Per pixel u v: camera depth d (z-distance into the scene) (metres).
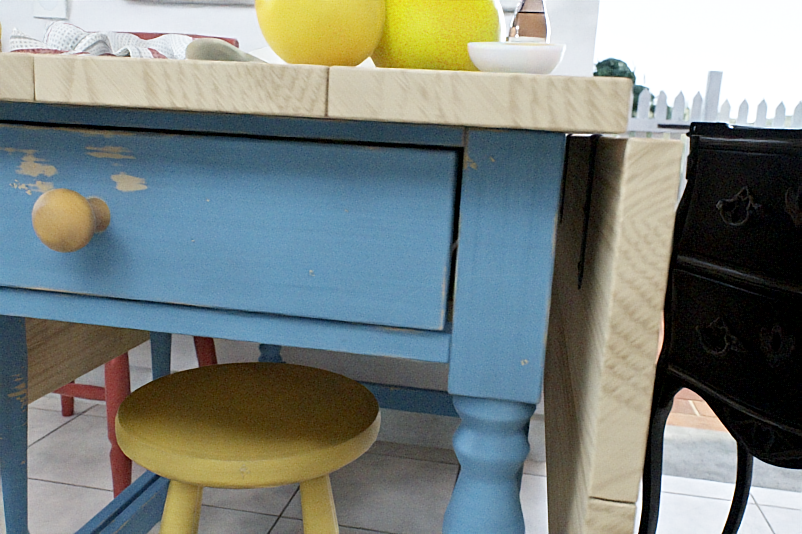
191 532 0.698
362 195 0.420
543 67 0.391
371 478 1.482
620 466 0.371
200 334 0.463
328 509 0.715
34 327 0.878
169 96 0.380
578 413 0.466
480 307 0.423
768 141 0.857
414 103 0.357
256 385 0.804
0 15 1.661
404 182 0.414
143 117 0.444
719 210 0.943
